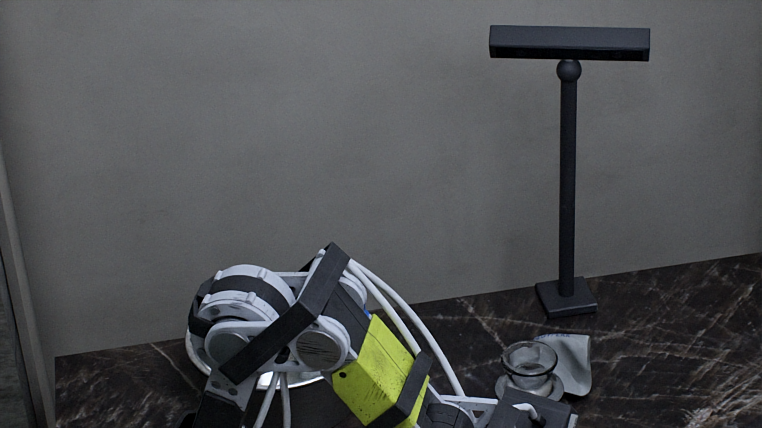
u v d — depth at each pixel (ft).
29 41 6.100
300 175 6.620
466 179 6.780
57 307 6.730
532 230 6.977
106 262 6.662
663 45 6.623
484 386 5.876
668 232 7.118
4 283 6.088
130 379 6.013
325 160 6.606
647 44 5.612
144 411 5.852
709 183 7.023
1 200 5.997
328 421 5.696
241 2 6.179
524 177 6.829
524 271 7.081
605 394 5.804
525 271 7.082
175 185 6.536
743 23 6.640
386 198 6.755
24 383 6.304
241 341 4.329
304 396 5.587
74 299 6.725
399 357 4.482
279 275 4.492
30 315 6.488
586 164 6.853
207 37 6.227
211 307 4.342
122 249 6.644
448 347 6.081
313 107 6.470
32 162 6.363
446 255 6.960
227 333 4.324
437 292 7.052
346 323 4.364
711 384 5.822
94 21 6.107
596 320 6.177
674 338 6.059
